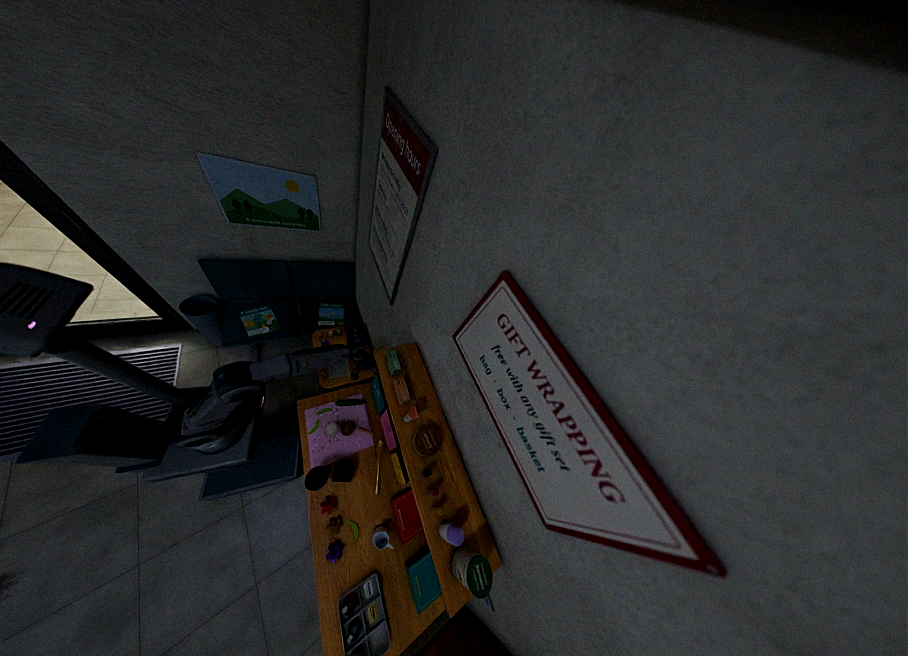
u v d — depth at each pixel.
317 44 0.898
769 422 0.214
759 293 0.208
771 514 0.221
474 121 0.484
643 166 0.263
